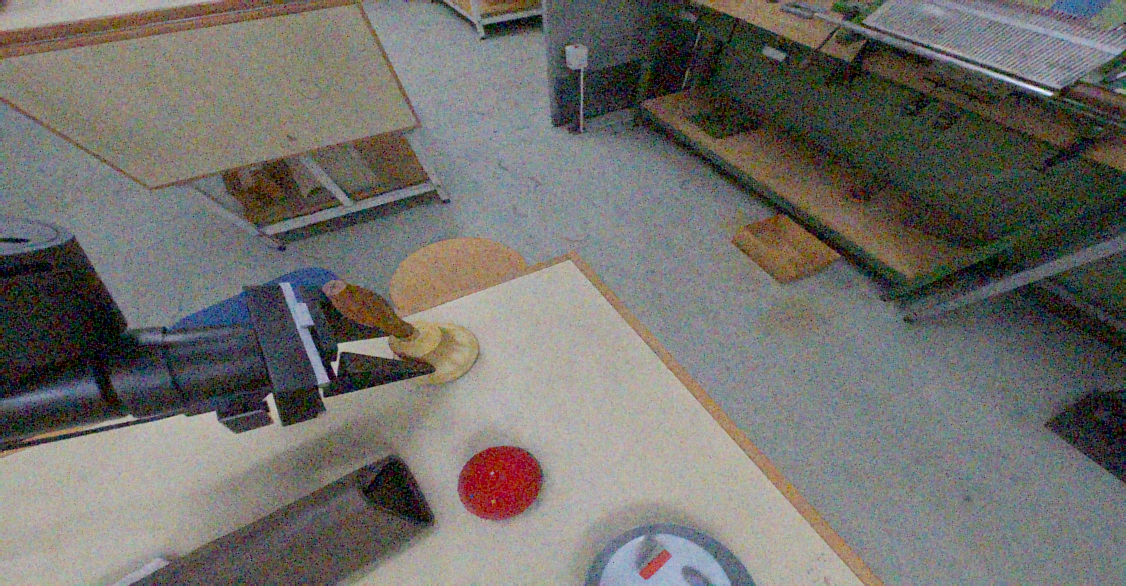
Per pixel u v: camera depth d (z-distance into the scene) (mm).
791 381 1182
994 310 1326
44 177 1833
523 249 1521
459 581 240
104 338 148
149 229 1613
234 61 894
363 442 290
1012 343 1250
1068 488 999
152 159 999
